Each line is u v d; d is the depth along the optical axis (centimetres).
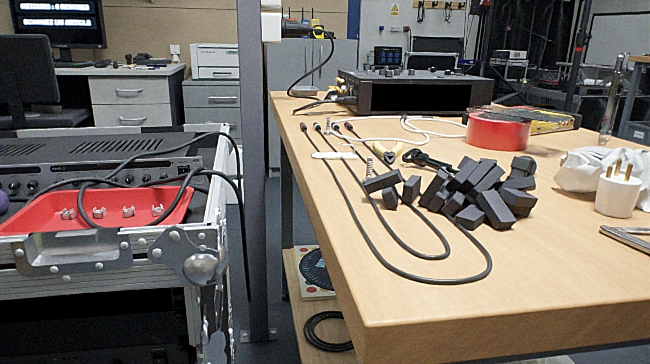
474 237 38.2
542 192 51.2
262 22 105.0
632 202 43.3
